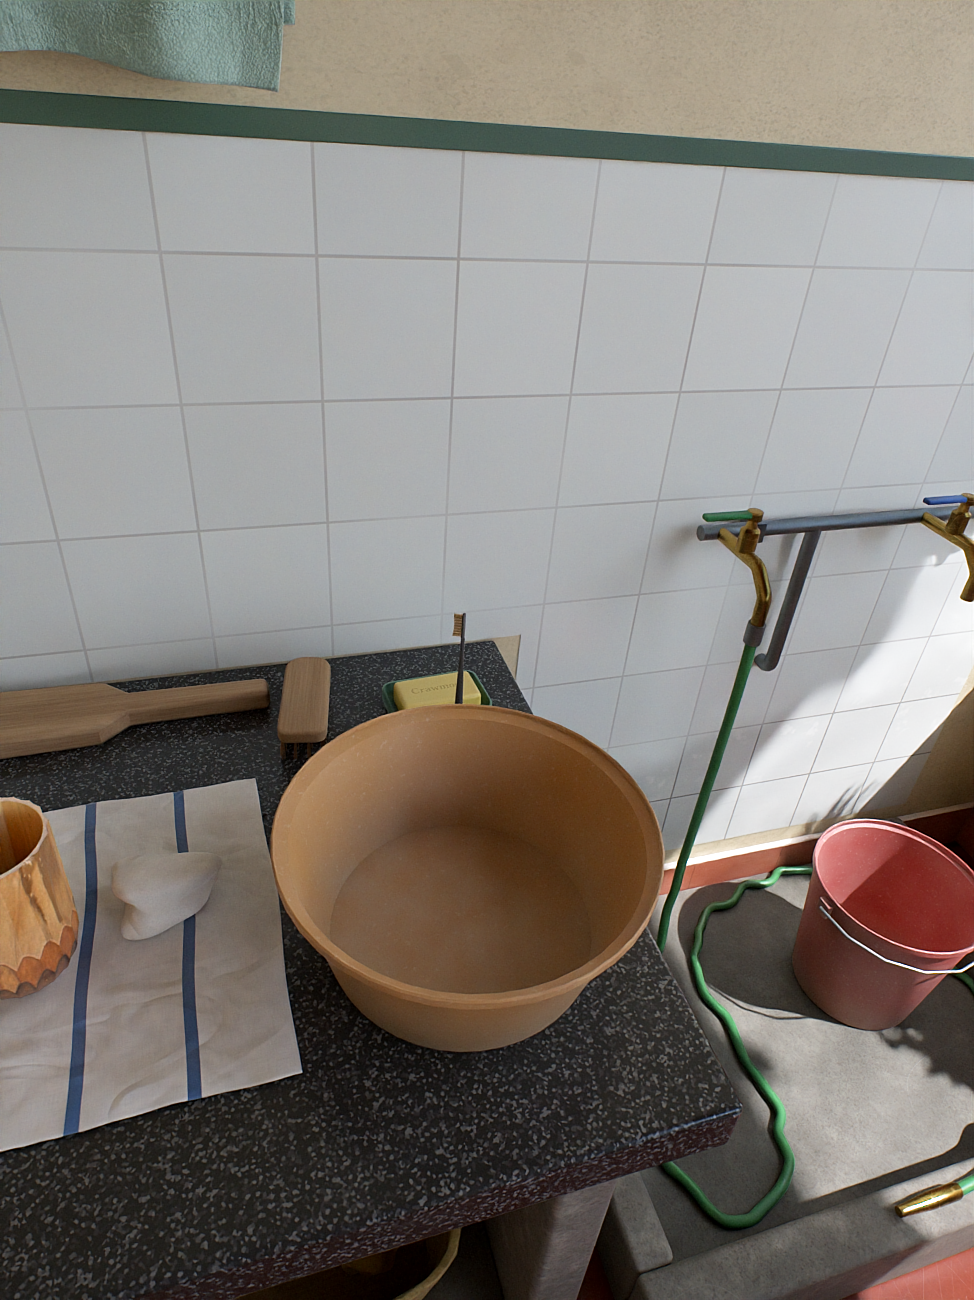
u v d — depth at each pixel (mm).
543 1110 643
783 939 1590
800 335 1056
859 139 940
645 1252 1054
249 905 776
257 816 868
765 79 875
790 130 912
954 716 1633
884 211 995
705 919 1598
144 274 808
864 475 1217
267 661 1096
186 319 841
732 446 1121
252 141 773
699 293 985
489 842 860
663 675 1328
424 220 854
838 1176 1243
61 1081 631
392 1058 669
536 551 1123
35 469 879
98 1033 665
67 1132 602
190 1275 542
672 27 823
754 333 1036
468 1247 1122
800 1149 1271
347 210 828
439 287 895
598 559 1161
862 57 891
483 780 858
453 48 780
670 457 1102
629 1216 1086
